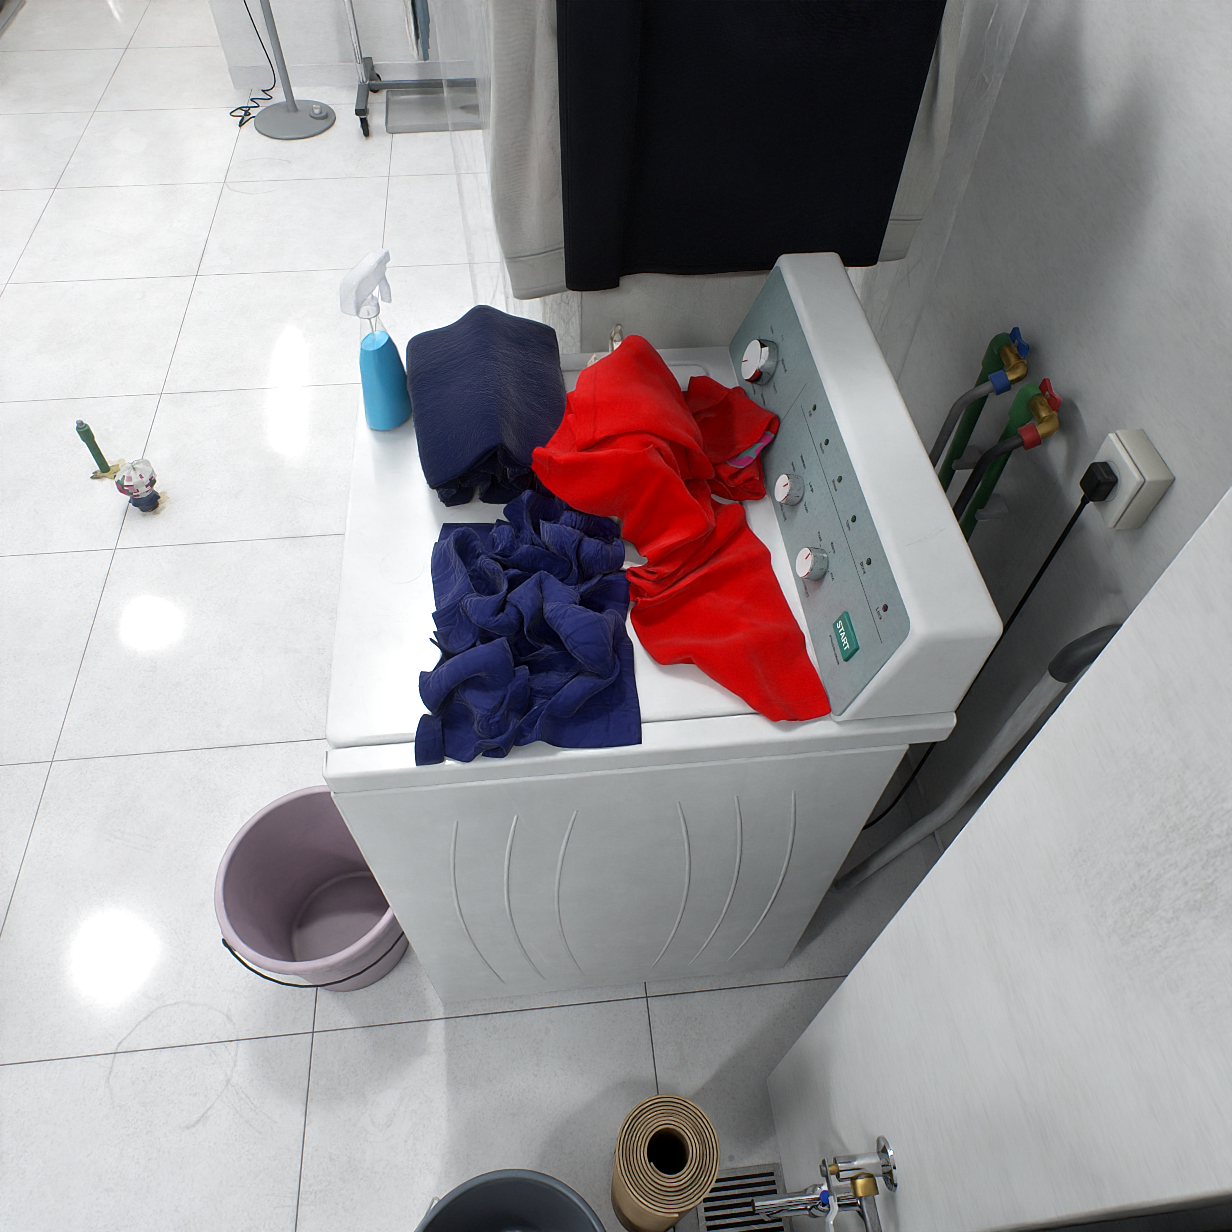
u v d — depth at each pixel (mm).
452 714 983
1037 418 1245
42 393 2695
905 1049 915
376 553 1125
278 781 1955
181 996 1690
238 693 2086
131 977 1709
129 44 4137
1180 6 1004
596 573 1077
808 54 1081
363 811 1010
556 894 1274
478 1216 1398
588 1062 1635
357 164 3526
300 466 2530
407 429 1261
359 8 3708
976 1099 758
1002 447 1249
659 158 1172
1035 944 643
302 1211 1494
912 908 868
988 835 701
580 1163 1541
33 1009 1673
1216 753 452
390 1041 1650
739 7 1026
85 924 1767
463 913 1301
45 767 1966
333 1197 1506
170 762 1978
